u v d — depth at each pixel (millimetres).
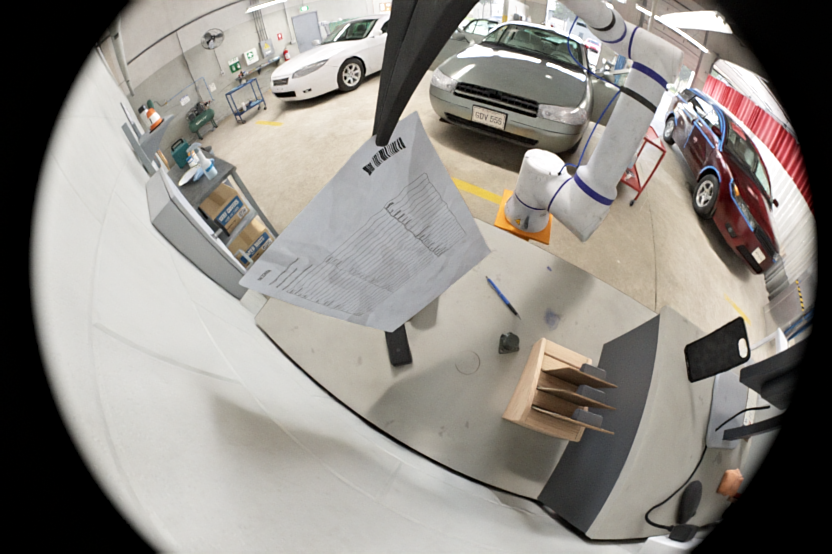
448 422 445
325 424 298
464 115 2027
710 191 1690
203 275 486
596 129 2956
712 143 1455
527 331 541
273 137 3004
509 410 422
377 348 536
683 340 260
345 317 319
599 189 581
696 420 171
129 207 218
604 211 623
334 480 160
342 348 536
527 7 5423
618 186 2187
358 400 473
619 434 254
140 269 166
